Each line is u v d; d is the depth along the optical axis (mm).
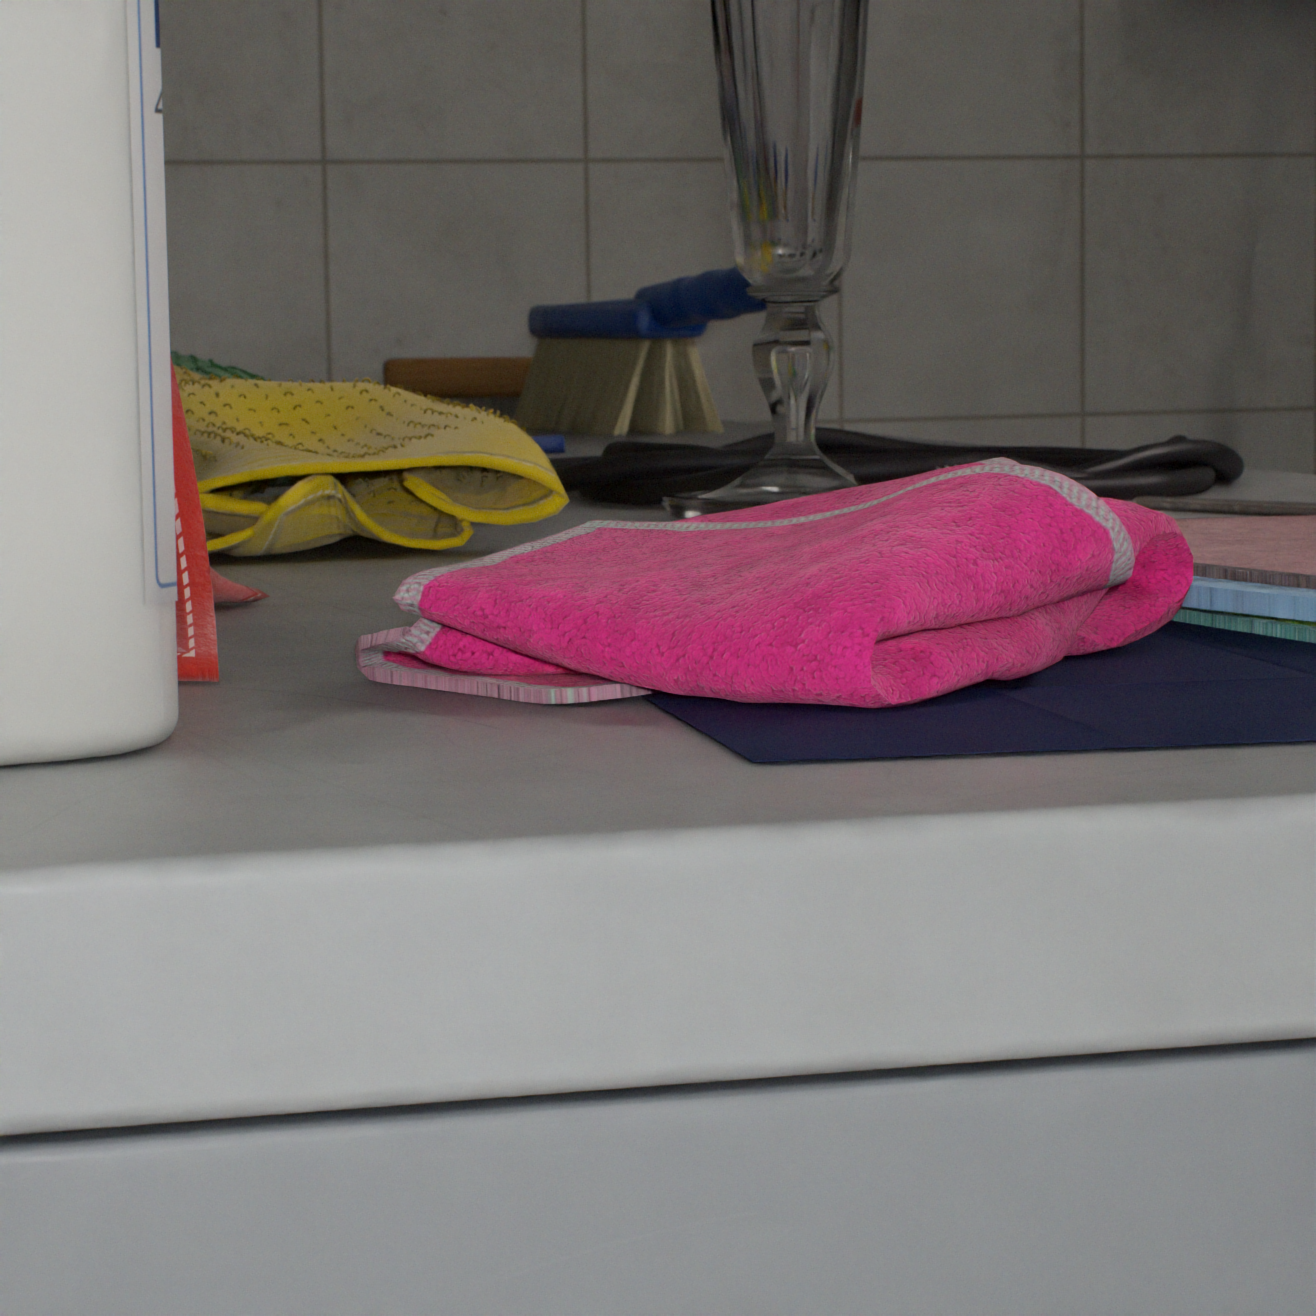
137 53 479
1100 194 2116
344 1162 407
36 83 469
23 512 473
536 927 409
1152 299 2131
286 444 887
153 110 483
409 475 871
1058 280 2114
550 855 409
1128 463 1072
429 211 2013
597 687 542
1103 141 2114
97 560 479
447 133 2012
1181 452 1085
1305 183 2149
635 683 538
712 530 582
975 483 549
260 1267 405
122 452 481
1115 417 2132
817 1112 421
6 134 468
